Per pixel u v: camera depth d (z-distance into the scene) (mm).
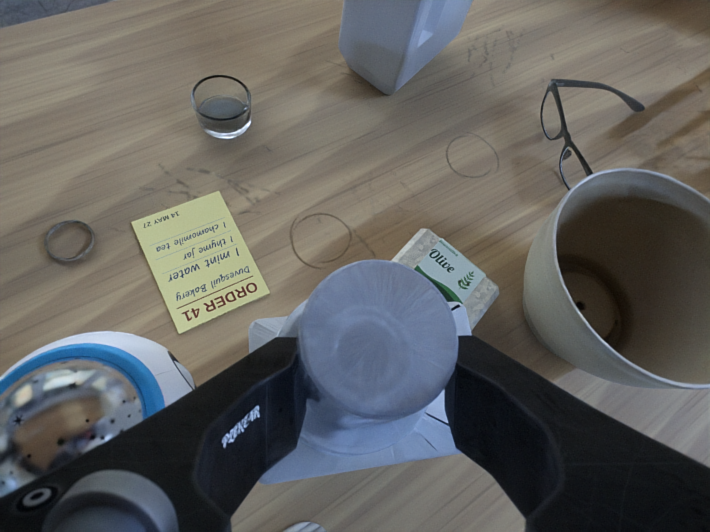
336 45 481
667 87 539
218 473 96
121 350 247
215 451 94
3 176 367
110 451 85
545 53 528
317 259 383
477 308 356
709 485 73
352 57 444
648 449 82
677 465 78
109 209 371
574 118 495
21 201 362
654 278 386
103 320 337
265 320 225
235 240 375
